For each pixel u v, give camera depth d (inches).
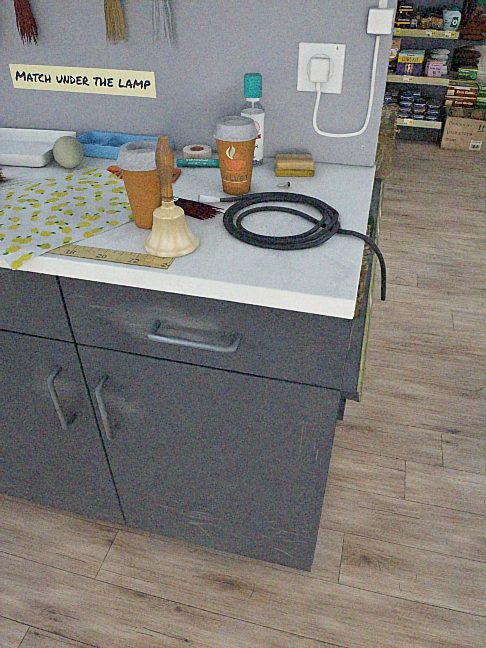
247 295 26.61
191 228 31.36
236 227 30.81
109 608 44.92
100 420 38.10
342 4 33.52
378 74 35.56
